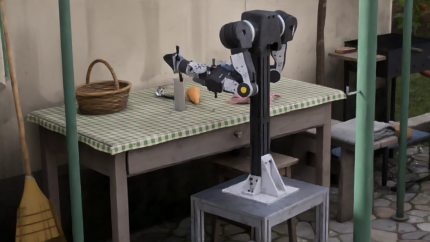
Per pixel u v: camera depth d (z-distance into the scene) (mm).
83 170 4466
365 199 2404
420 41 5365
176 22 4650
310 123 4383
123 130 3841
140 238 4644
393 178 5464
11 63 4018
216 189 3935
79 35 4302
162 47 4625
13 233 4286
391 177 5482
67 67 3359
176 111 4126
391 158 5849
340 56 5190
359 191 2403
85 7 4293
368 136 2359
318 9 5144
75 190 3487
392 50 5122
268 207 3716
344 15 5435
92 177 4508
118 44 4452
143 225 4774
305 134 4878
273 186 3801
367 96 2330
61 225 4448
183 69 3698
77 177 3478
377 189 5283
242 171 4261
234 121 4023
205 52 4811
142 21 4515
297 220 4851
